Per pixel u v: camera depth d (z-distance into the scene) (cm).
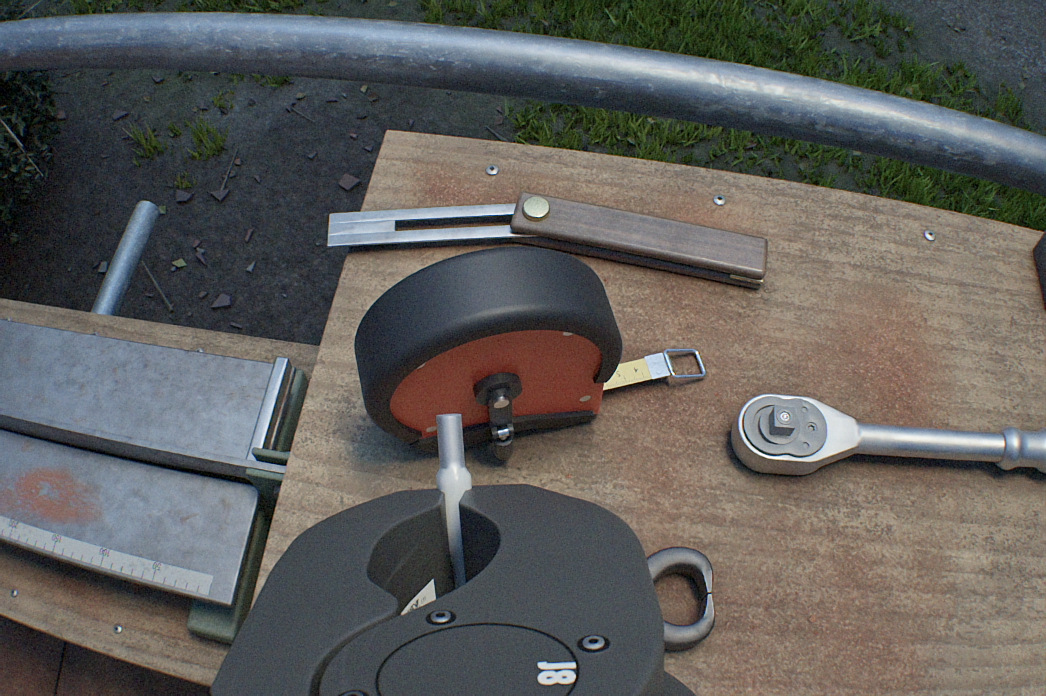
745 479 46.4
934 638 41.8
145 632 70.7
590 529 15.9
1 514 67.7
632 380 48.0
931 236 54.0
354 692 10.9
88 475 69.8
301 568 14.8
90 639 70.0
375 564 15.7
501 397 41.2
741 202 55.3
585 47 62.0
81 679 105.2
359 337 40.4
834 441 45.1
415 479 46.5
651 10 525.5
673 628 41.0
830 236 54.1
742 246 51.5
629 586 13.6
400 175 56.2
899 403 48.4
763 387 49.0
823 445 45.0
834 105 60.5
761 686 41.0
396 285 38.7
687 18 513.5
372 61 63.0
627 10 522.8
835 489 46.1
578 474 46.6
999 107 496.9
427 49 62.3
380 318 38.8
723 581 43.7
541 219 52.3
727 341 50.4
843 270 52.8
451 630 12.6
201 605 69.2
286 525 45.2
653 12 525.9
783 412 44.6
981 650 41.2
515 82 62.7
